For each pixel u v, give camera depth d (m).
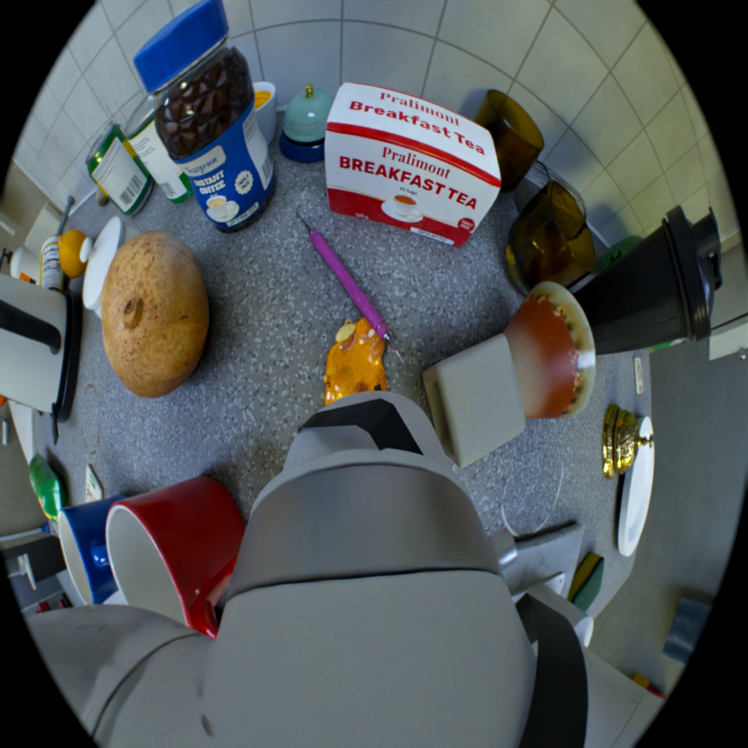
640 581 0.312
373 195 0.167
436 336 0.190
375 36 0.130
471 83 0.155
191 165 0.102
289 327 0.179
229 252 0.181
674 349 0.344
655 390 0.480
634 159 0.091
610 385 0.216
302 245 0.188
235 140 0.111
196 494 0.121
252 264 0.182
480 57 0.124
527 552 0.161
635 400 0.227
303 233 0.189
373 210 0.183
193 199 0.183
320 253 0.183
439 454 0.072
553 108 0.131
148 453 0.152
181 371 0.128
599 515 0.192
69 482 0.115
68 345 0.120
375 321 0.169
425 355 0.187
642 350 0.248
